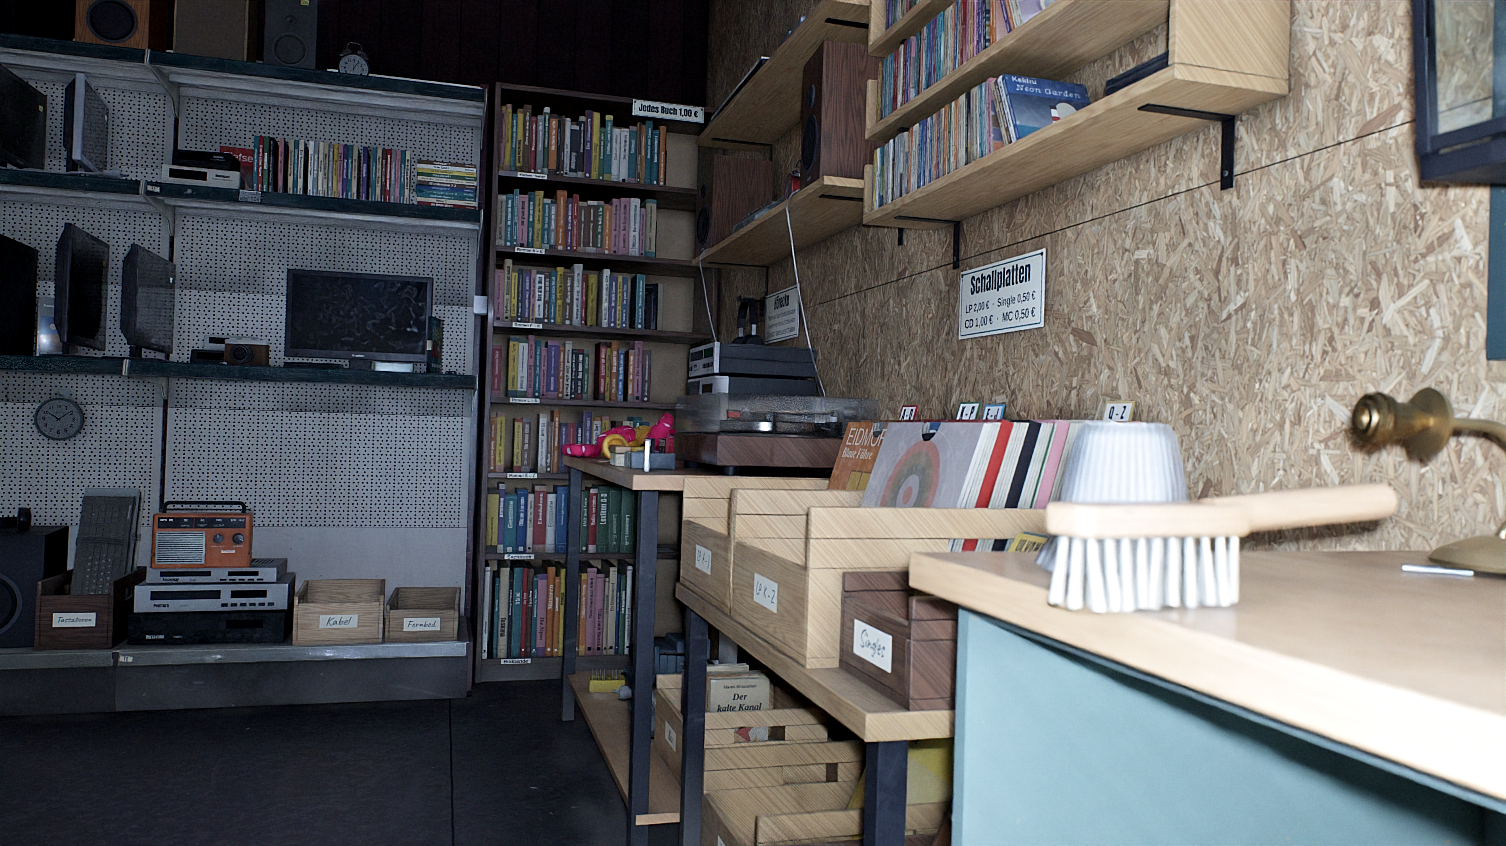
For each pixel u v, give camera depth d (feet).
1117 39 5.115
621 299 12.493
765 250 9.877
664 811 6.838
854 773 6.718
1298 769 3.019
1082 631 2.021
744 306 11.078
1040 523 4.624
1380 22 3.761
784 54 8.243
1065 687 2.806
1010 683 2.759
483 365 12.635
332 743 9.536
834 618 4.351
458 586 12.606
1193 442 4.623
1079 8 4.762
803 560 5.527
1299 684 1.510
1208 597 1.983
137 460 11.648
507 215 12.123
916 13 6.287
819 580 4.333
